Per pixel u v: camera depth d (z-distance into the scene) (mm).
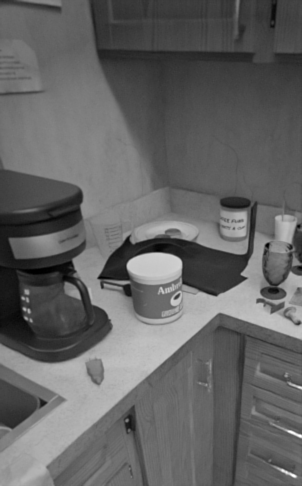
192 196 1498
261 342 983
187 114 1353
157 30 950
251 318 955
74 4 986
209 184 1456
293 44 823
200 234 1401
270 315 968
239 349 1065
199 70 1252
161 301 880
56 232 663
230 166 1375
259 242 1352
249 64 1169
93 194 1240
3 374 762
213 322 961
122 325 917
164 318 911
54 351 776
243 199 1325
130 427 855
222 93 1254
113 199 1321
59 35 979
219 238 1374
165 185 1536
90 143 1166
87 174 1194
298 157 1241
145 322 922
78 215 701
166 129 1425
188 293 1049
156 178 1476
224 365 1133
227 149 1347
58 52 991
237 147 1325
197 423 1148
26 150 1003
